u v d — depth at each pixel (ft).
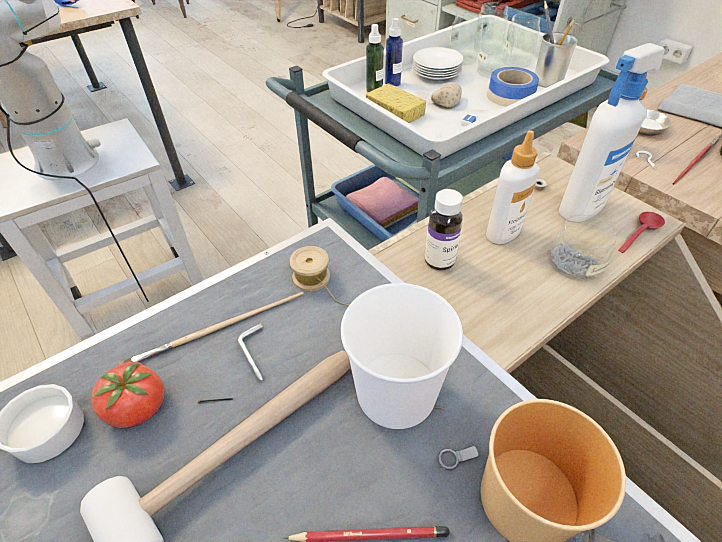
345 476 1.332
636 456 2.887
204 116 8.541
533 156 2.107
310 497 1.295
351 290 1.800
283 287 1.812
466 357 1.594
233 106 8.784
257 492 1.305
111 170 4.214
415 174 2.583
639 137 3.114
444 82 3.639
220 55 10.305
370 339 1.486
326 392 1.509
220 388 1.522
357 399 1.492
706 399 2.865
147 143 7.947
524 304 2.169
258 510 1.274
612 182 2.449
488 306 2.162
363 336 1.448
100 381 1.386
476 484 1.315
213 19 11.737
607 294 3.080
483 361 1.585
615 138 2.184
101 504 1.173
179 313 1.730
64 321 5.424
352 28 11.295
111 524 1.142
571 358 3.624
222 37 10.974
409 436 1.409
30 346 5.195
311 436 1.411
